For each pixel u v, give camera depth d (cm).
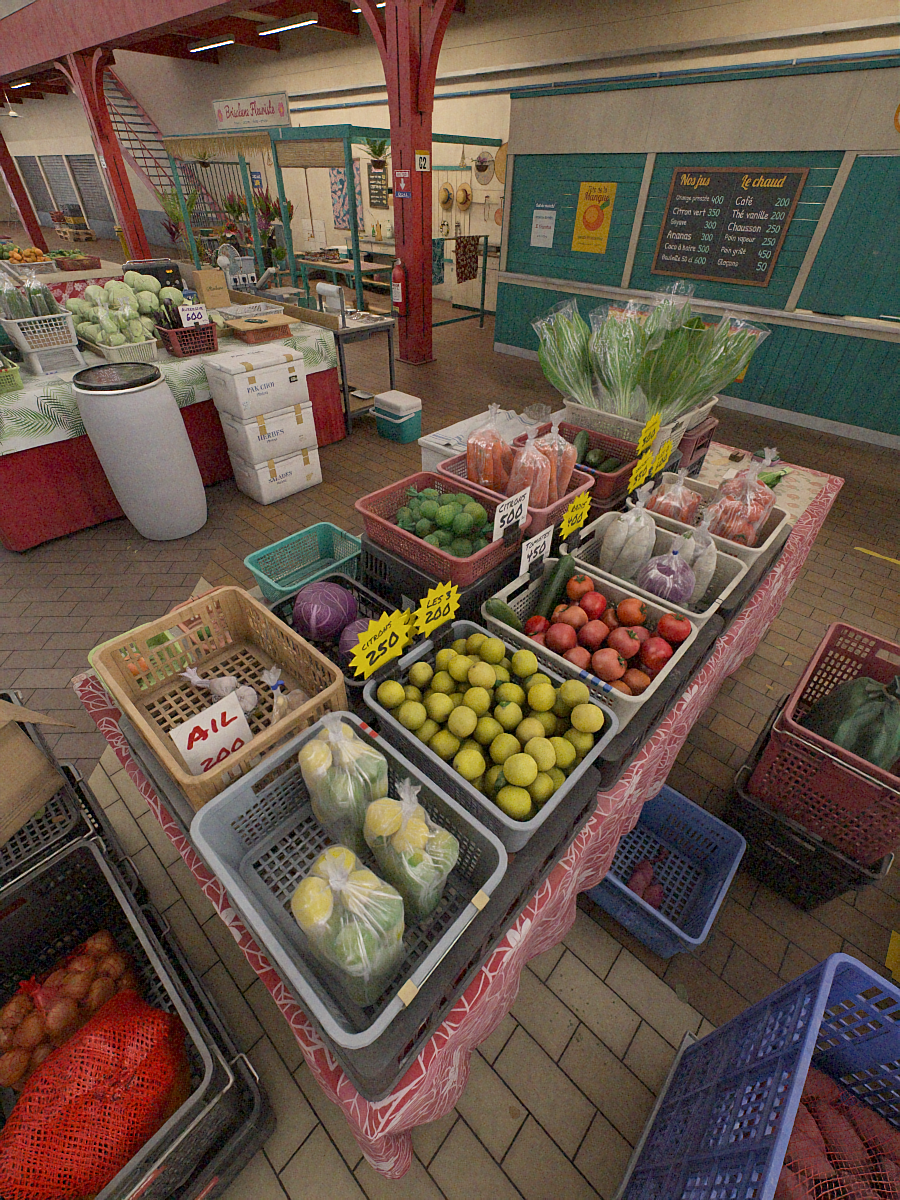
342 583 127.5
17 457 284.6
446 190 856.0
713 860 168.2
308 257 773.0
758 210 442.8
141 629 98.3
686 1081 113.8
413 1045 70.7
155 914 128.3
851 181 397.3
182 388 330.2
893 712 137.6
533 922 89.3
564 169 532.8
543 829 86.5
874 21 476.9
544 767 77.4
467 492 129.3
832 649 169.5
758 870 168.9
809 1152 79.0
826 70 377.4
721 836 161.9
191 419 344.2
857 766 126.4
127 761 105.6
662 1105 117.4
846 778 131.4
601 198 521.6
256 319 367.1
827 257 426.3
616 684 96.1
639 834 181.4
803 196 420.8
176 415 293.0
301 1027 73.1
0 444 275.2
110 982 105.6
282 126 662.0
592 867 126.2
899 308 411.3
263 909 72.6
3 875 102.4
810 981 82.6
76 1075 75.4
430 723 86.1
